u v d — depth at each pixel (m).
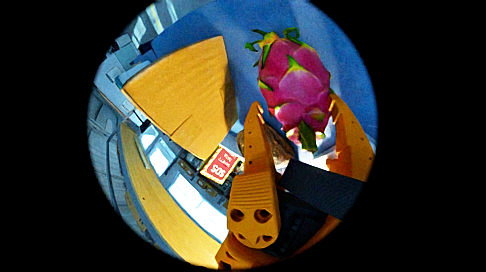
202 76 0.126
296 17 0.053
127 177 0.368
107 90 2.193
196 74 0.117
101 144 1.688
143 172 0.529
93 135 1.457
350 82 0.061
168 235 0.225
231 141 0.460
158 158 3.371
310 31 0.056
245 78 0.166
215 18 0.096
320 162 0.177
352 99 0.070
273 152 0.204
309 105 0.055
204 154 0.209
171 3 0.630
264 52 0.069
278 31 0.077
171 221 0.326
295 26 0.062
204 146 0.197
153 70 0.071
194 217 2.064
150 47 0.239
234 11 0.078
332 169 0.103
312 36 0.059
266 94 0.083
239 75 0.168
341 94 0.079
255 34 0.094
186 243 0.238
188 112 0.132
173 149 3.473
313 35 0.058
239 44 0.118
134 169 0.459
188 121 0.138
